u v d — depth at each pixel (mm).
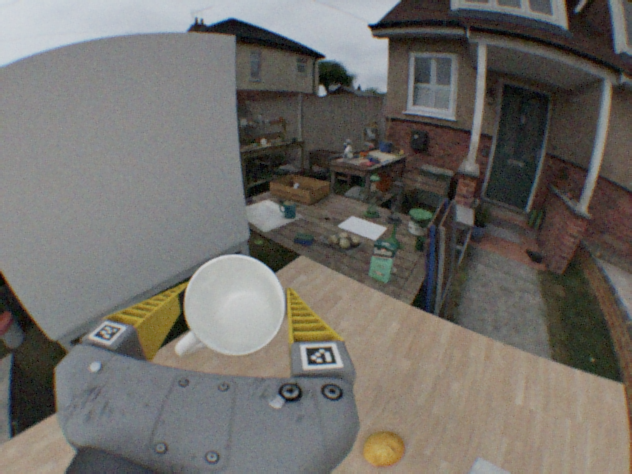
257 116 5911
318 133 4898
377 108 3831
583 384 218
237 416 51
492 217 2959
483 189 3205
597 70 673
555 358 919
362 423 321
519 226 2677
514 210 2849
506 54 1518
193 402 52
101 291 569
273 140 4231
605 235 1687
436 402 338
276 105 5326
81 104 359
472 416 288
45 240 367
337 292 655
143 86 499
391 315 570
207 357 439
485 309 1555
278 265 2178
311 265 770
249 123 3625
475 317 1499
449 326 516
